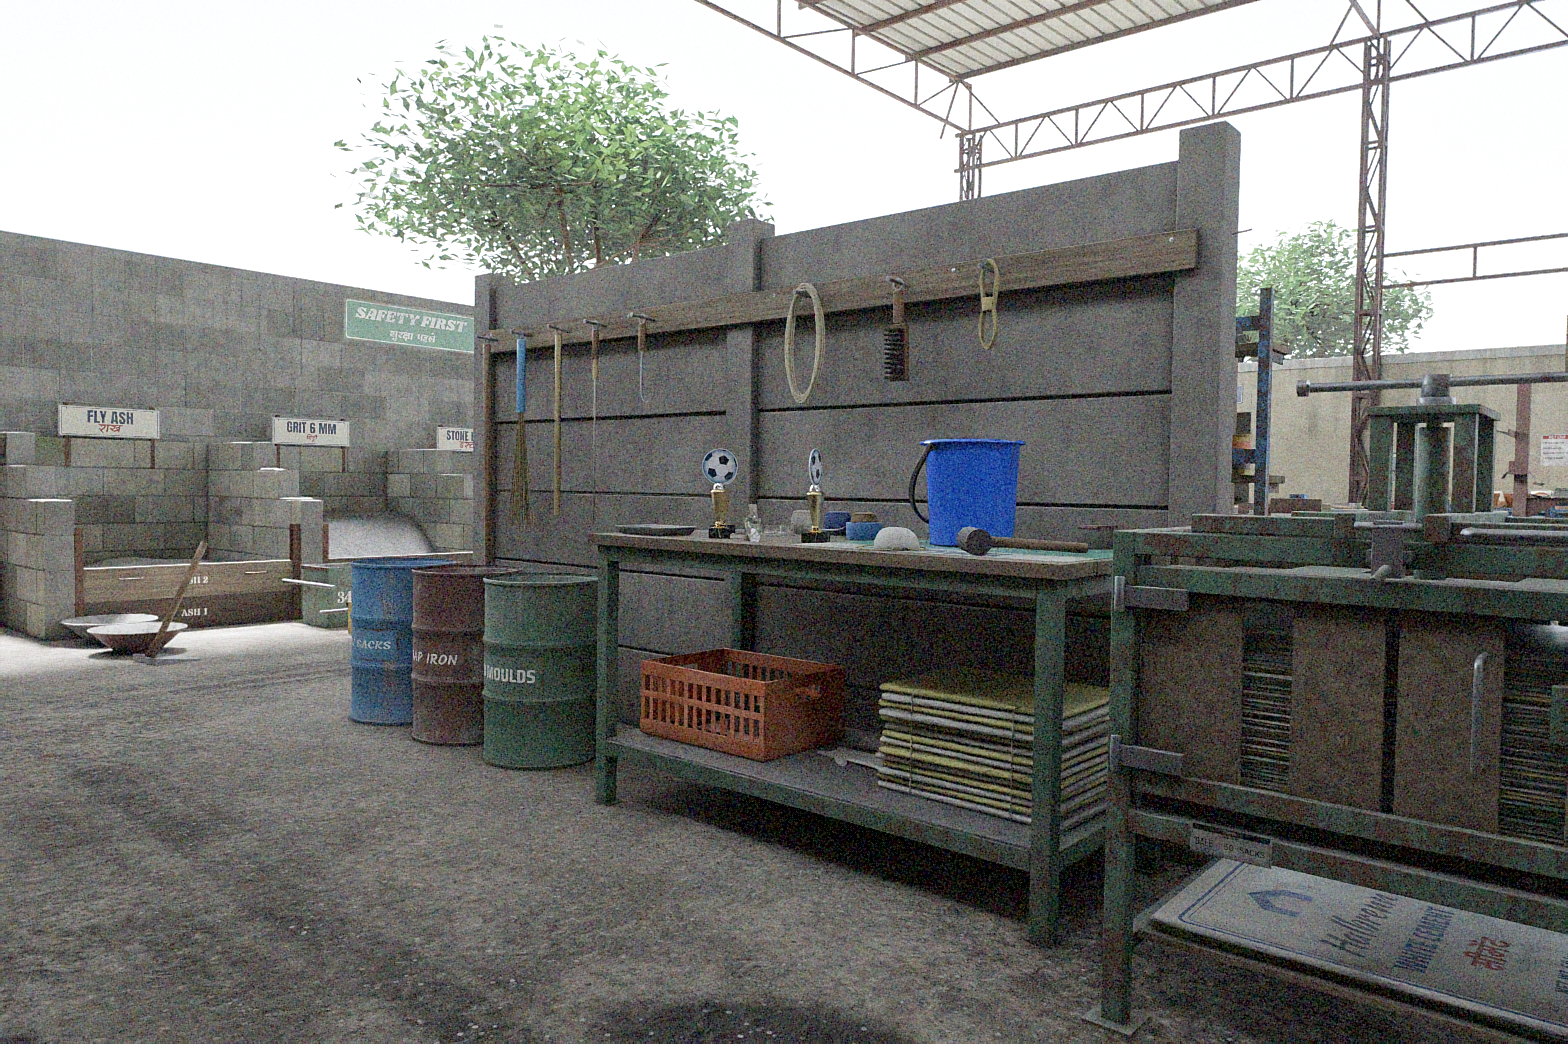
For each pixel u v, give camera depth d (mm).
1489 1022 1556
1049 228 2946
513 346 4501
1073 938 2230
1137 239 2723
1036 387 2975
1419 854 1598
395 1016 1861
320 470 8692
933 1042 1803
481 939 2179
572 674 3504
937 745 2510
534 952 2123
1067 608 2925
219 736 3845
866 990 1985
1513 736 1540
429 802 3099
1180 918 1878
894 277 3218
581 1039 1794
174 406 7993
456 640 3749
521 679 3453
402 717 4069
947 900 2425
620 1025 1843
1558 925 1451
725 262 3756
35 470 6188
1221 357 2624
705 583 3851
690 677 3010
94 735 3830
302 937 2175
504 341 4543
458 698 3757
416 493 8816
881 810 2450
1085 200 2876
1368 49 13249
